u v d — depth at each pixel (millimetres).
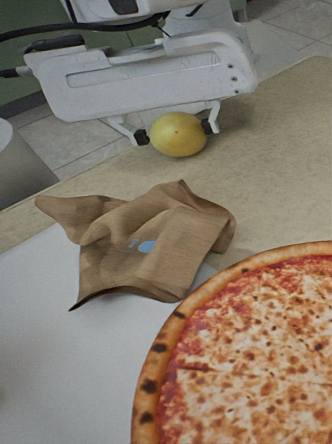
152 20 382
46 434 313
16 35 366
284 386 318
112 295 386
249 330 350
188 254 367
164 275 356
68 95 430
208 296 371
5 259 419
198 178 486
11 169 478
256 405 311
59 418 319
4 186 482
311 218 439
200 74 429
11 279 403
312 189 467
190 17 710
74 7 372
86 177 496
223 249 414
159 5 340
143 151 523
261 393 316
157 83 431
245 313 362
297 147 515
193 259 370
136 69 424
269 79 622
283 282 381
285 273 386
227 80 435
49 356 351
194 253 370
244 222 439
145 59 405
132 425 304
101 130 1604
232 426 303
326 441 294
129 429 312
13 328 369
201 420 305
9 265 414
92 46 1657
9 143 470
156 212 396
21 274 406
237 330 350
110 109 441
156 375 326
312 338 343
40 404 327
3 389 336
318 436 297
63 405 325
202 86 436
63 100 432
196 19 714
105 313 375
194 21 716
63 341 359
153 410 311
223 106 579
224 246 415
